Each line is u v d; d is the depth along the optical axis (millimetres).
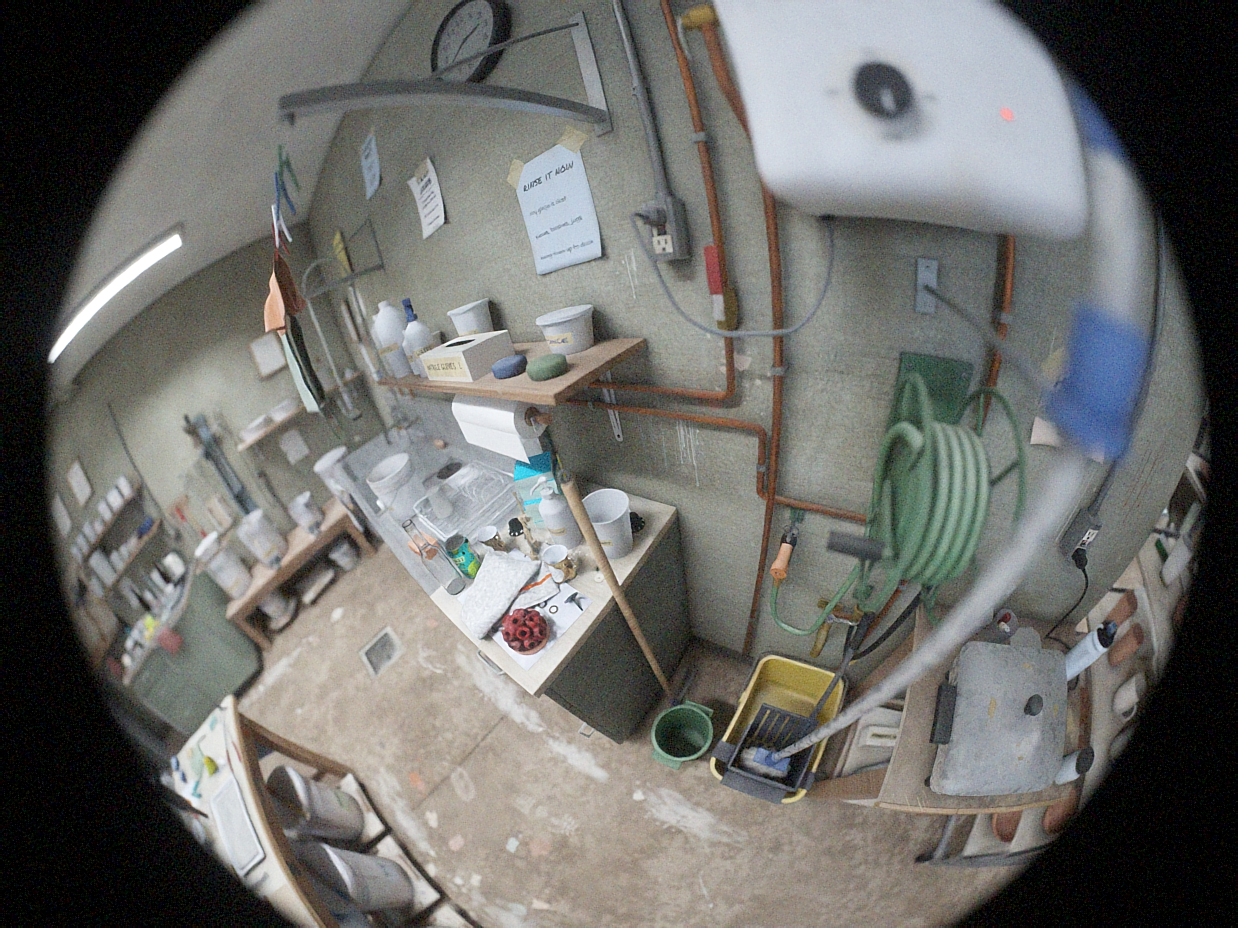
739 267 476
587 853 624
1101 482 190
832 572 701
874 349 421
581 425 927
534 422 672
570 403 850
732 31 120
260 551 1437
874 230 328
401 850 496
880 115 110
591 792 852
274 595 1539
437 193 713
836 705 738
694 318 573
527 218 628
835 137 141
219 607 1107
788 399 555
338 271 1495
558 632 629
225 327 1213
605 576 641
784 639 967
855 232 346
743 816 678
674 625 1085
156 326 660
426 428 1637
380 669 1425
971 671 312
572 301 701
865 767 547
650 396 733
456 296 927
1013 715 187
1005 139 59
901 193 146
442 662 1413
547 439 1047
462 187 662
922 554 260
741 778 631
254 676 1106
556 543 821
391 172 759
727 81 209
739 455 685
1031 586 356
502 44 225
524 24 310
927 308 334
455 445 1488
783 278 447
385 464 1126
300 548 1684
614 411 819
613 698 803
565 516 778
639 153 436
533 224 631
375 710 1133
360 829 490
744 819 666
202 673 688
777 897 341
